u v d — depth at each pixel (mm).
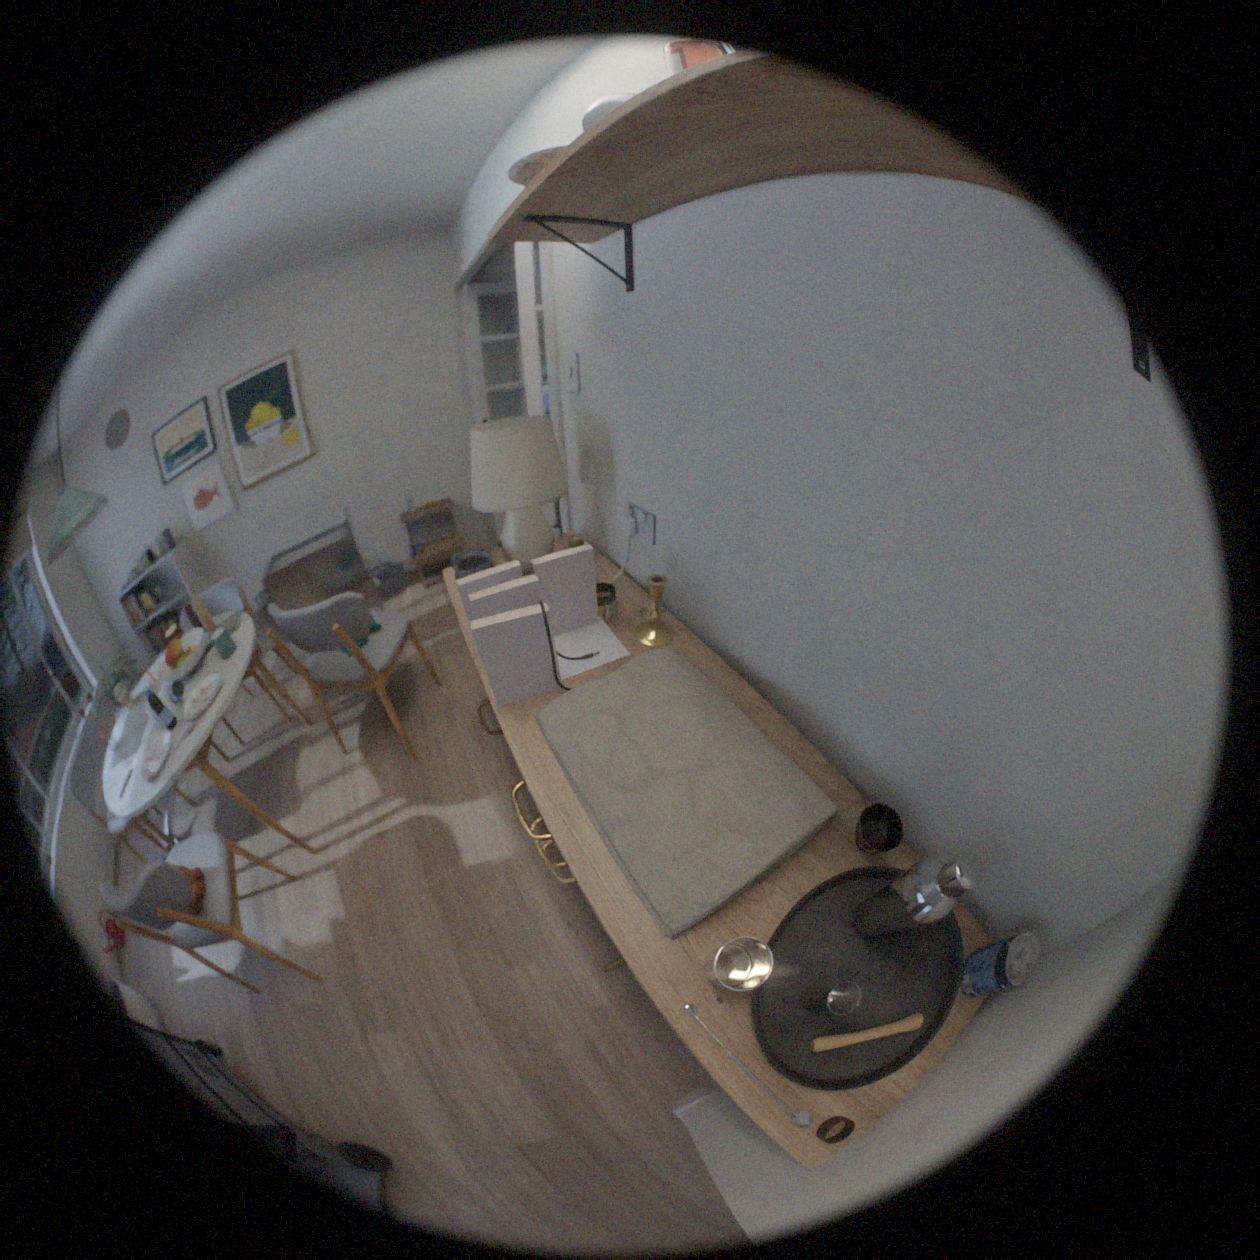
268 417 1497
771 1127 158
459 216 1101
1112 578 129
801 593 559
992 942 263
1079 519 152
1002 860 291
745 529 617
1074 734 196
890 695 459
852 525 431
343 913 958
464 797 1386
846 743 563
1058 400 118
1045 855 219
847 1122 122
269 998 567
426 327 1755
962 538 296
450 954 918
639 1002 824
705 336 486
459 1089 530
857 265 222
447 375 2058
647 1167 313
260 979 615
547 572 752
